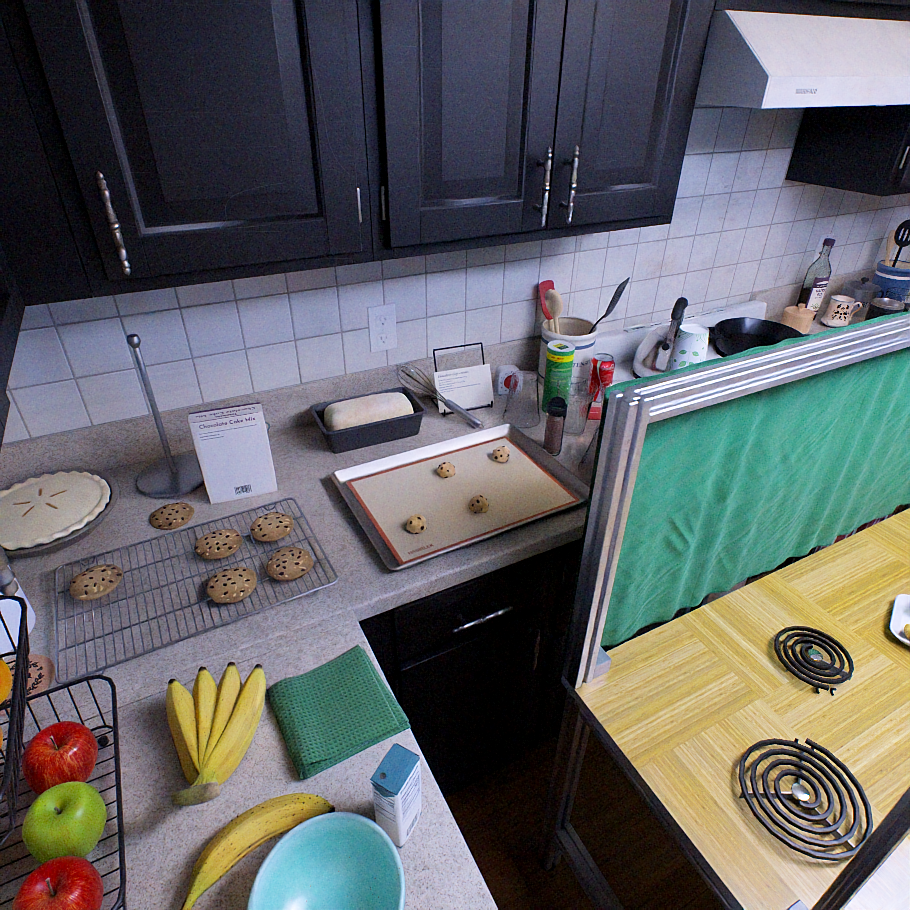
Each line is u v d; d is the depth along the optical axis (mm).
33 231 808
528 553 1130
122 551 1087
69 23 711
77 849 639
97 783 740
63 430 1236
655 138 1180
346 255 1022
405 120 940
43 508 1100
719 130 1640
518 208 1108
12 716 519
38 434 1218
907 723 1026
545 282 1591
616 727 1014
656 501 985
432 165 1000
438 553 1056
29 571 1042
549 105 1038
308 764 751
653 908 1411
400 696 1203
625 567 1040
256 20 793
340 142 912
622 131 1132
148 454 1326
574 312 1719
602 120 1101
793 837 859
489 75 968
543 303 1598
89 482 1188
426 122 963
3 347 669
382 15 855
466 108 976
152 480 1249
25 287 834
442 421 1490
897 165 1590
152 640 903
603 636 1134
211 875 634
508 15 936
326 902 630
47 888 587
